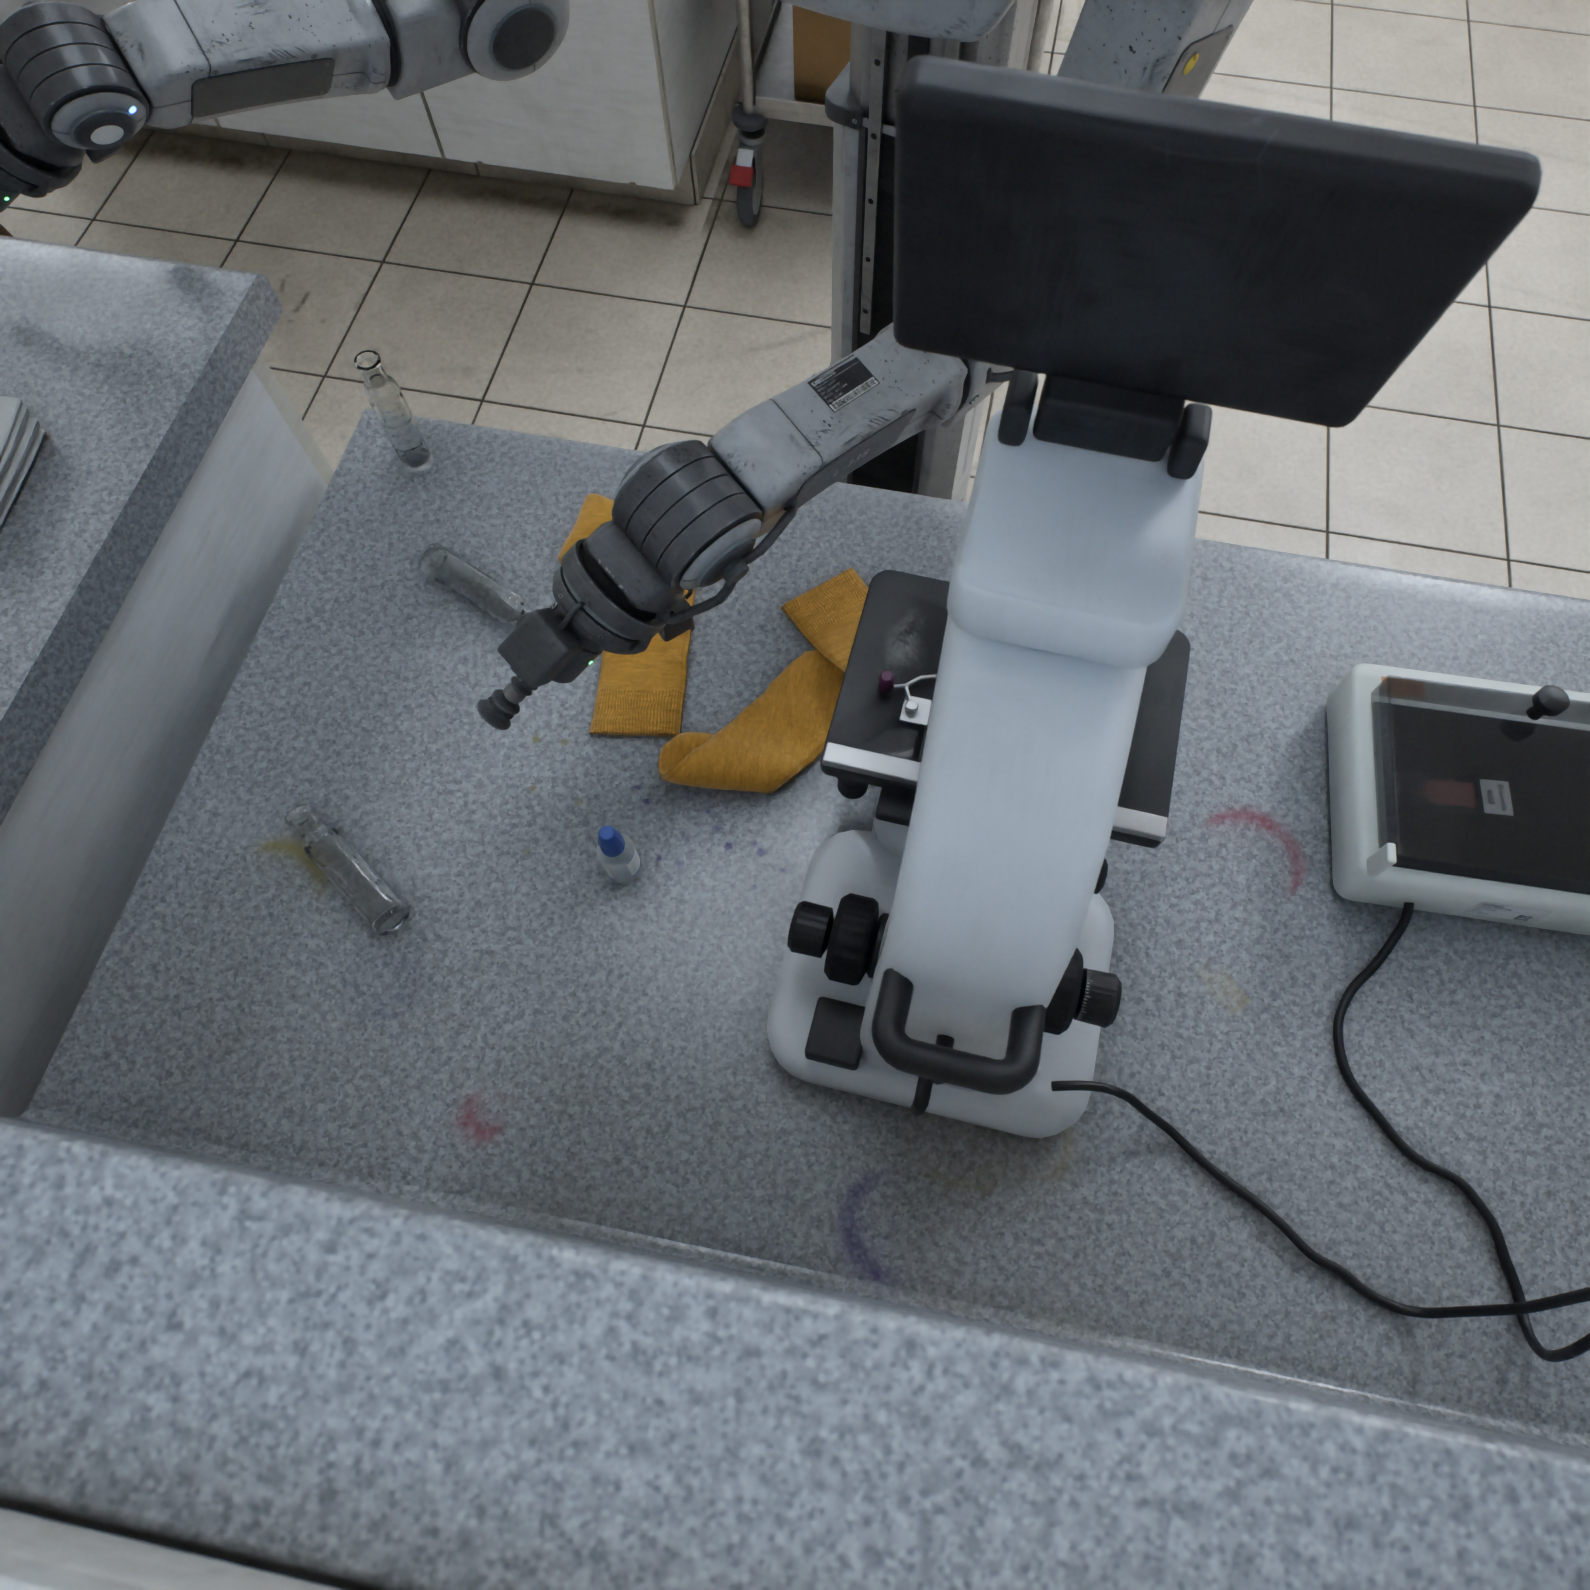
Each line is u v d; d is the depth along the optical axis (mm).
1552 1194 679
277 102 796
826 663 824
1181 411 427
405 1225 261
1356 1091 699
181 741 848
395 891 754
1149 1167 684
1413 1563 234
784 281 2076
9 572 717
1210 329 380
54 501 742
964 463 1257
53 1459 240
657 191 2142
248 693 817
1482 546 1835
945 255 375
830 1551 234
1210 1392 248
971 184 340
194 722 859
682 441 600
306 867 761
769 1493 239
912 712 600
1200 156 309
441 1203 669
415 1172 679
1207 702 821
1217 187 318
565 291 2061
